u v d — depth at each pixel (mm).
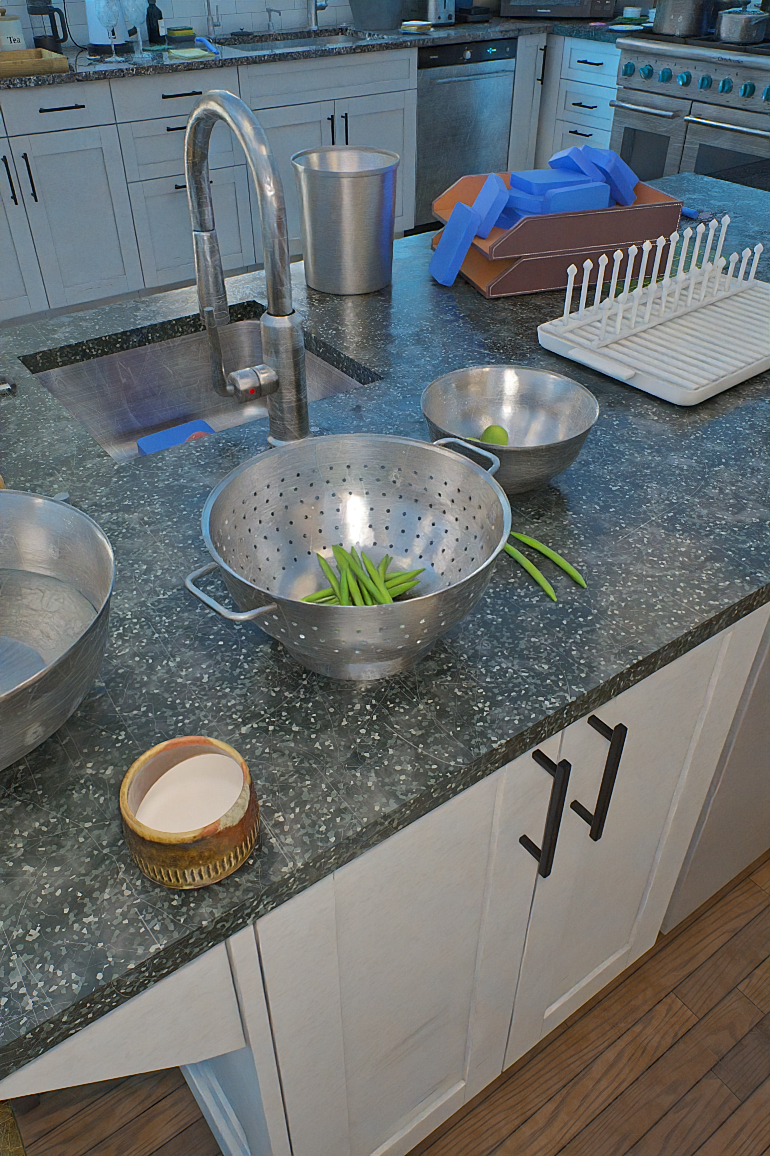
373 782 650
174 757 616
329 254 1394
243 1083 891
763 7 3775
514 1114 1309
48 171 3279
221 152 3626
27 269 3398
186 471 998
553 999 1252
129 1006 634
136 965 540
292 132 3764
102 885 583
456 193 1556
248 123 864
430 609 643
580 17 4462
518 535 890
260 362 1463
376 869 751
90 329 1320
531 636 778
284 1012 764
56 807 633
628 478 987
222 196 3721
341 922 761
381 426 1083
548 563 862
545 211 1387
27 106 3129
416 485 819
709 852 1324
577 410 981
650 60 3860
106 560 673
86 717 701
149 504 945
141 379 1372
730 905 1577
